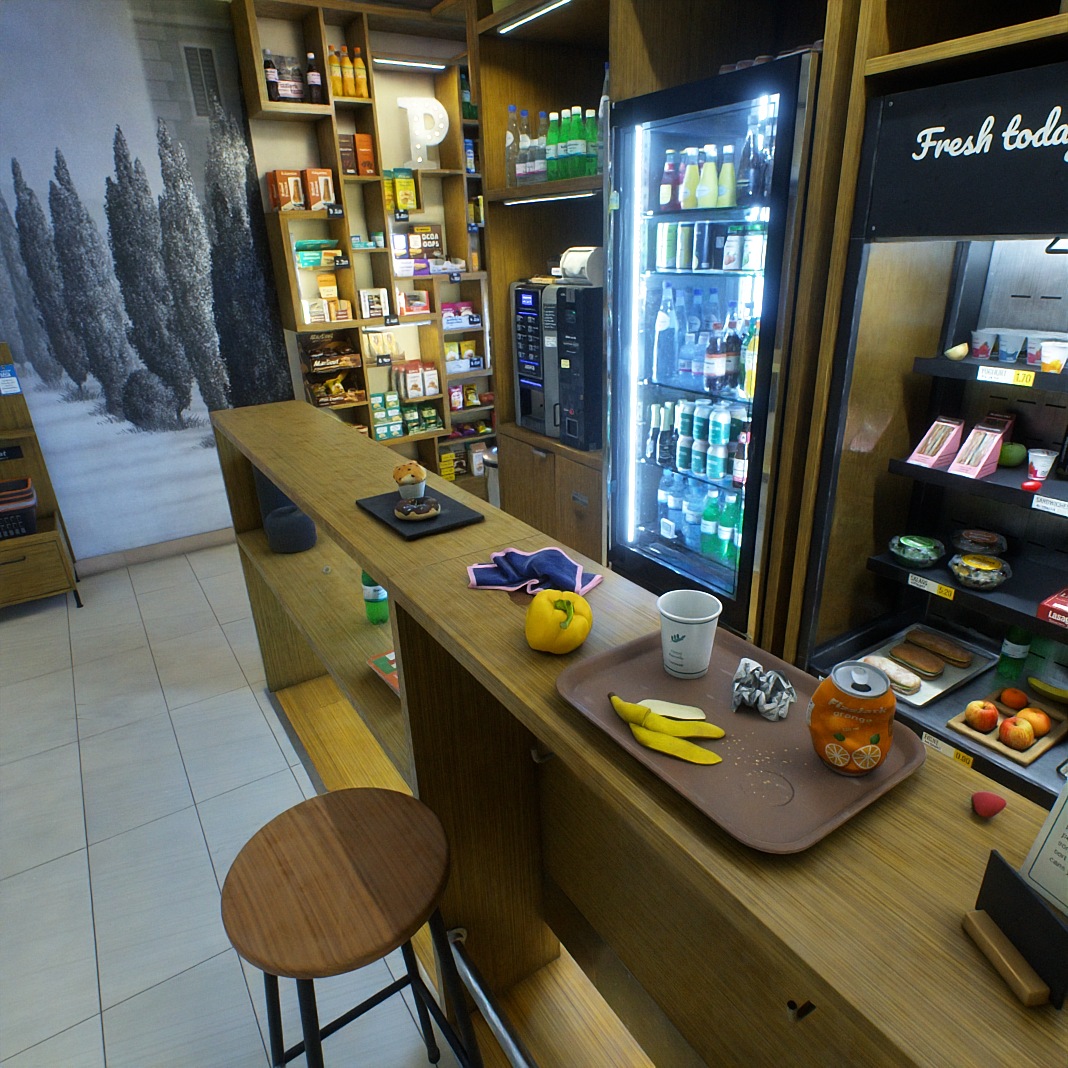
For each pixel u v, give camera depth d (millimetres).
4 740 2697
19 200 3394
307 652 2960
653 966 1328
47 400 3699
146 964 1831
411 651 1270
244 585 3871
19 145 3334
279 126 3884
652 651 962
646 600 1108
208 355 4044
